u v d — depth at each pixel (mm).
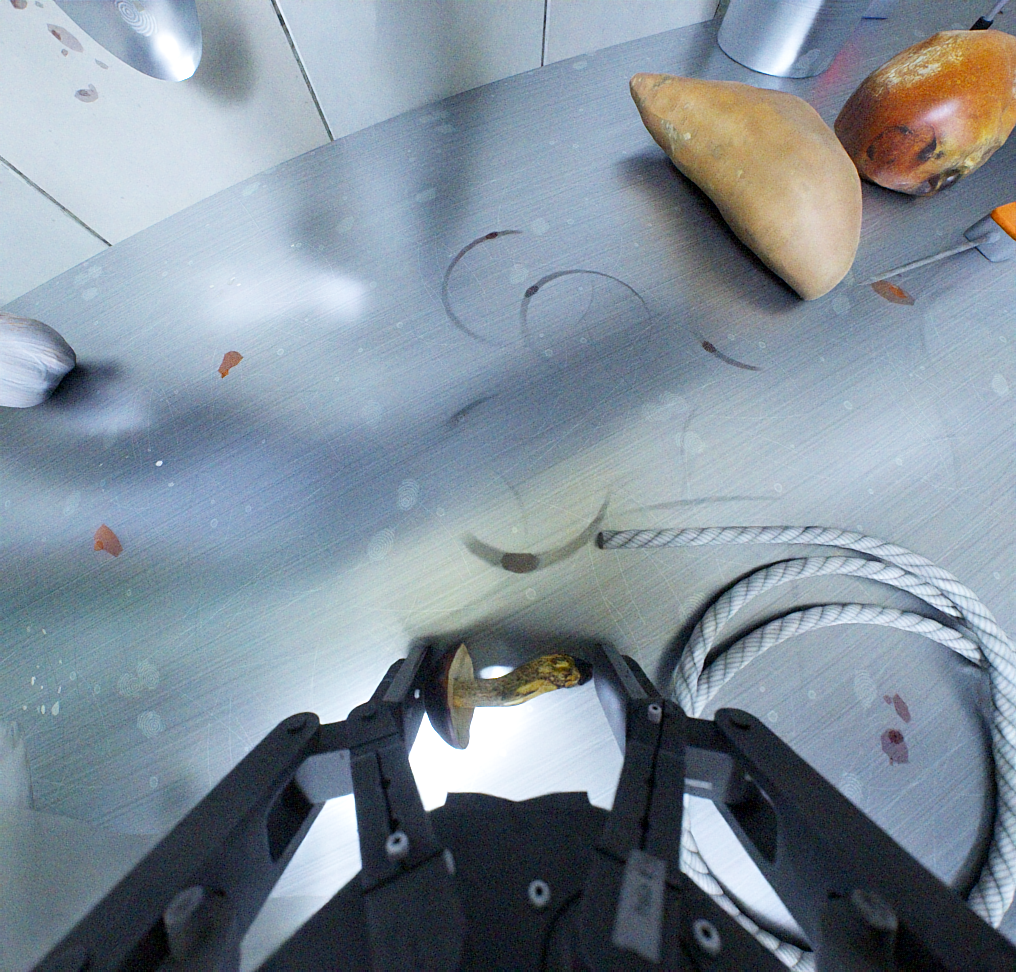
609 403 161
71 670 138
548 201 198
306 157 224
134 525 156
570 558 143
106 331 191
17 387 156
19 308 203
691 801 116
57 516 159
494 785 121
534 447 156
